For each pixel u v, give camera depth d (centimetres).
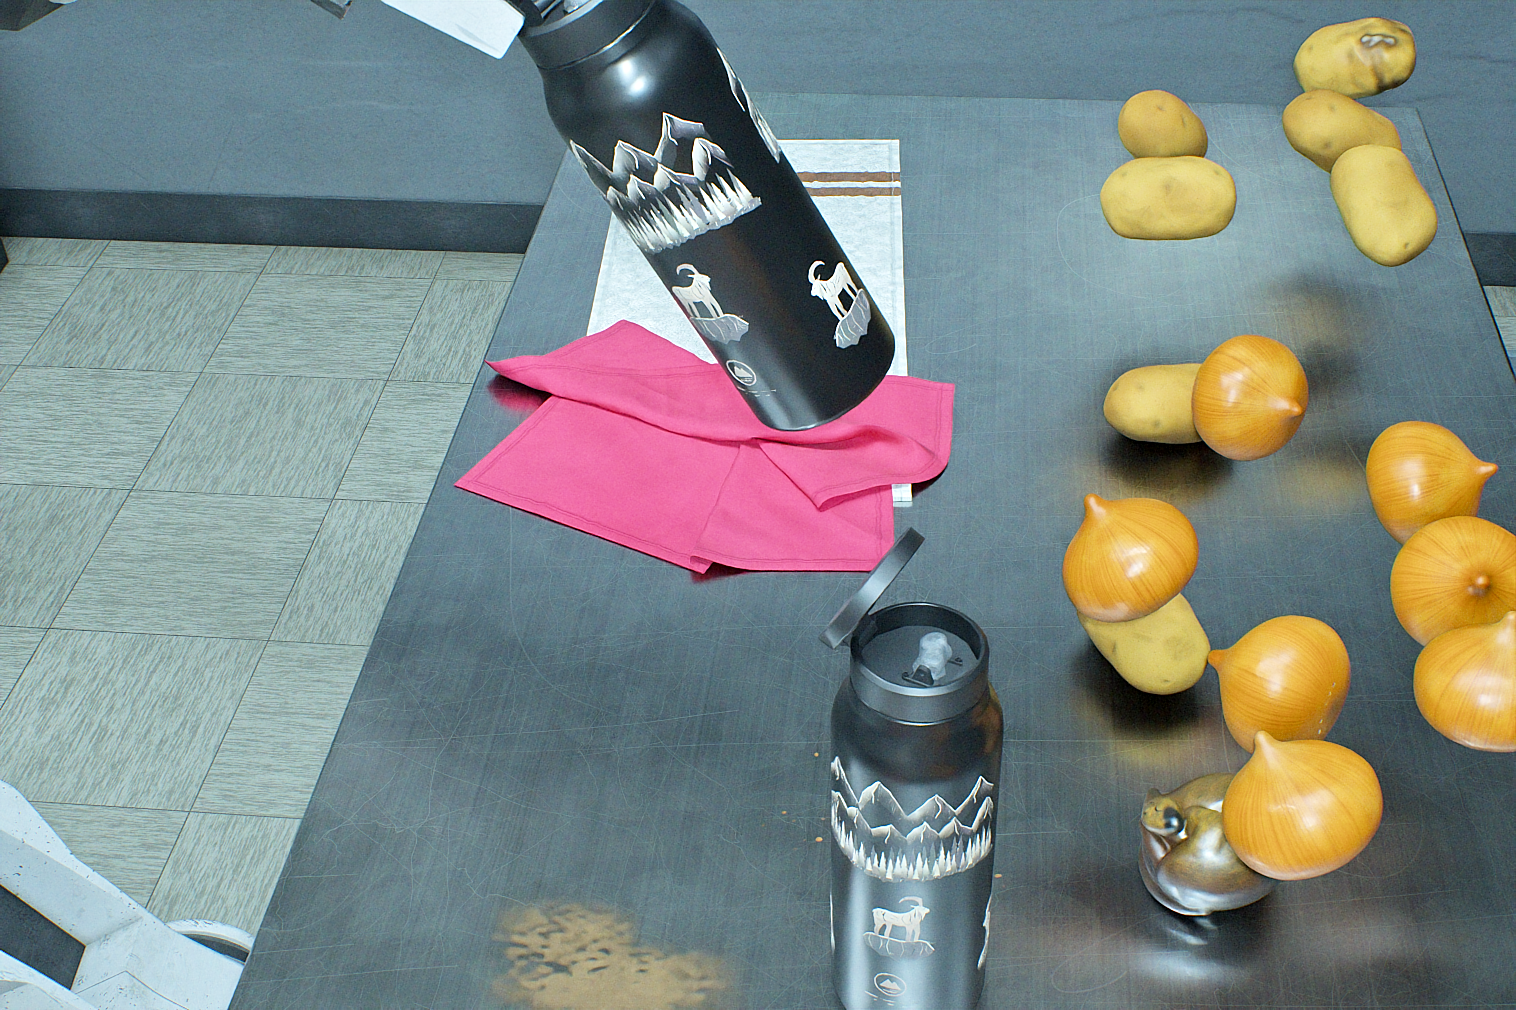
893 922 87.9
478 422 135.7
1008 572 121.1
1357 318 143.3
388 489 276.1
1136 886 100.6
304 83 312.5
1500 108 292.8
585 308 147.3
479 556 123.8
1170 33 291.0
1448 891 99.8
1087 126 169.0
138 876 219.3
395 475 278.8
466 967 97.6
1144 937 98.0
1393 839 102.7
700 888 101.3
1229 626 116.5
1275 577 120.0
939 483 128.6
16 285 324.2
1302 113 139.7
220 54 310.9
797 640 116.6
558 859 103.2
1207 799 98.8
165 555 265.5
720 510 125.5
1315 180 160.2
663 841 104.0
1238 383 109.4
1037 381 137.9
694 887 101.4
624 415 135.0
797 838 103.9
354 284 321.5
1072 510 125.9
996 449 131.5
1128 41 292.6
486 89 309.6
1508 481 127.1
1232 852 95.7
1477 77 290.1
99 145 324.1
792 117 171.9
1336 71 149.8
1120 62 294.8
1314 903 99.4
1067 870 101.6
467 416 136.3
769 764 108.4
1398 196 131.0
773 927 99.1
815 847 103.4
